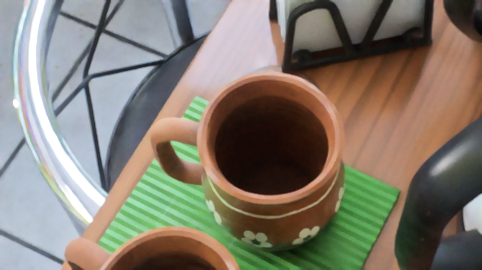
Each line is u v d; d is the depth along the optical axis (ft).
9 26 5.328
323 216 1.639
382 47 1.998
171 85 3.051
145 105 3.024
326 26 1.926
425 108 1.939
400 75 1.983
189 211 1.844
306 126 1.746
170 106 1.979
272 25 2.068
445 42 2.018
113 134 3.027
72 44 5.241
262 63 2.019
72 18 5.331
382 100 1.955
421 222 1.284
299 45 1.968
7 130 4.987
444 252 1.548
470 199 1.212
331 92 1.972
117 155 2.958
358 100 1.959
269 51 2.034
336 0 1.854
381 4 1.862
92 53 2.758
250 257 1.789
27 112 2.219
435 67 1.988
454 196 1.217
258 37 2.054
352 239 1.794
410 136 1.909
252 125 1.784
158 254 1.530
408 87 1.967
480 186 1.198
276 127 1.796
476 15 1.682
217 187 1.599
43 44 2.323
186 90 1.997
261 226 1.608
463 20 1.652
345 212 1.823
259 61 2.023
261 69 2.012
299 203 1.565
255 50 2.037
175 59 3.119
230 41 2.053
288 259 1.782
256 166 1.859
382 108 1.946
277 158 1.854
